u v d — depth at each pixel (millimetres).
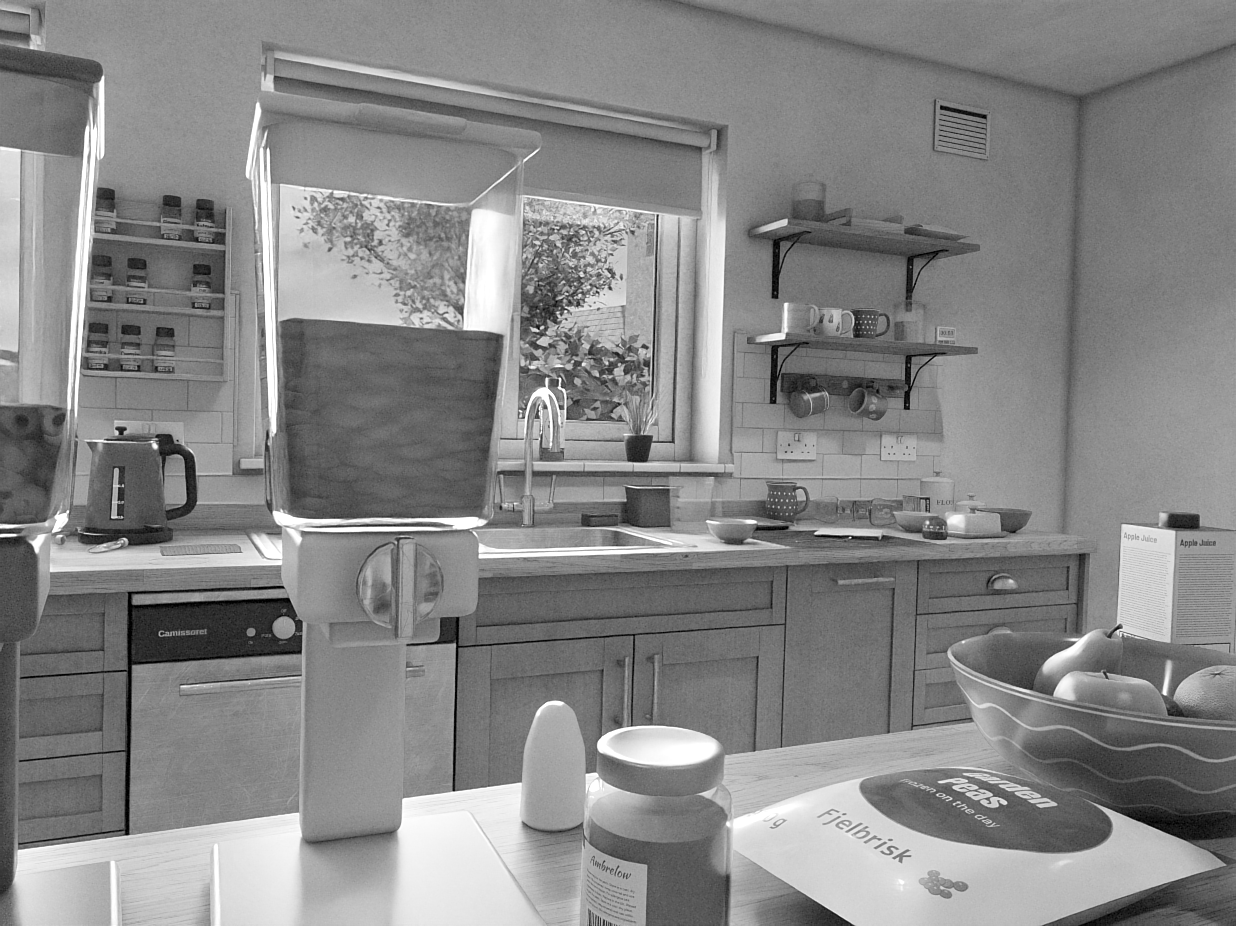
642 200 2837
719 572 2219
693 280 3017
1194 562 863
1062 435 3472
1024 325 3375
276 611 1805
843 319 3052
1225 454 2958
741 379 2894
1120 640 770
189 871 572
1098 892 506
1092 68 3175
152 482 2026
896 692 2449
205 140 2270
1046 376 3428
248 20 2299
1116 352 3303
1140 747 626
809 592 2325
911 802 568
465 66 2520
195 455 2278
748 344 2900
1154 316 3178
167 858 588
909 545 2399
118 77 2191
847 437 3065
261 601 1801
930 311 3198
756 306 2917
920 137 3153
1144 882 522
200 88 2262
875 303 3102
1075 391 3450
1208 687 721
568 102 2696
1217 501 2979
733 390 2885
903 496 2958
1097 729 636
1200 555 864
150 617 1717
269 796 1815
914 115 3140
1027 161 3352
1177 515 883
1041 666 819
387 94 2509
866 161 3067
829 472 3041
